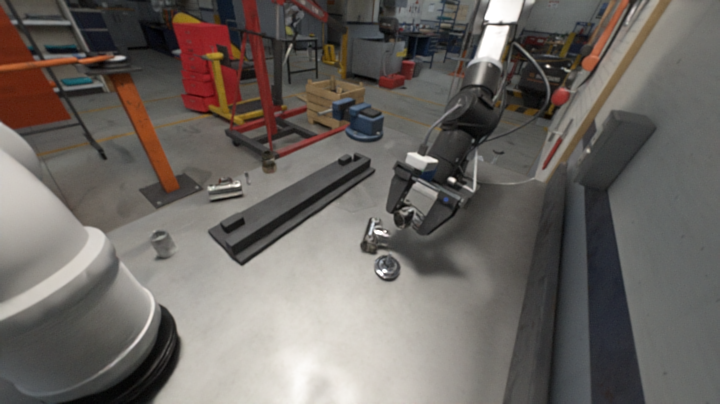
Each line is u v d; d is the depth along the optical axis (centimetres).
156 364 28.7
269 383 31.6
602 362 22.9
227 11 577.1
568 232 47.6
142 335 26.7
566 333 31.1
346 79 552.0
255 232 47.2
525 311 39.6
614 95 63.5
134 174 212.4
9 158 20.0
